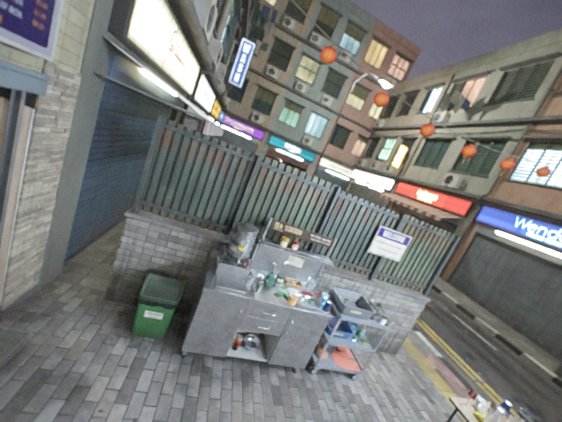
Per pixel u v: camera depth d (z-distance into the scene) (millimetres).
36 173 1904
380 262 3378
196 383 2247
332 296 3007
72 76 1933
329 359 2999
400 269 3554
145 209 2627
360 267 3385
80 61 1987
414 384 3411
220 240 2755
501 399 3880
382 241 3277
